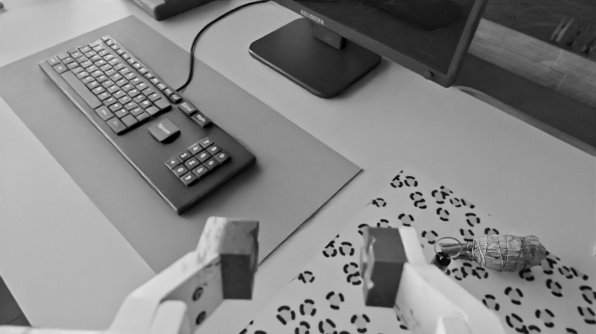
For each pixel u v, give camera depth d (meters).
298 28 0.788
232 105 0.645
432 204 0.527
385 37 0.592
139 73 0.670
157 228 0.490
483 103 0.670
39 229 0.486
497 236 0.458
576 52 0.583
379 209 0.519
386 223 0.505
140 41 0.759
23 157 0.562
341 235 0.492
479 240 0.464
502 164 0.579
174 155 0.551
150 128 0.577
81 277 0.447
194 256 0.098
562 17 0.651
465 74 1.960
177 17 0.826
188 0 0.825
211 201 0.519
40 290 0.436
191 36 0.780
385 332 0.416
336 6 0.624
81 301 0.429
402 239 0.109
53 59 0.681
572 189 0.552
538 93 1.877
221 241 0.104
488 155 0.591
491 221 0.512
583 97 0.632
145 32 0.781
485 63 2.027
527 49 0.624
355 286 0.449
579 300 0.445
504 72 1.981
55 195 0.520
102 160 0.560
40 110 0.624
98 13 0.827
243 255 0.100
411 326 0.103
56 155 0.563
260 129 0.610
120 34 0.773
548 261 0.476
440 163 0.577
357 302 0.436
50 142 0.579
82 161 0.557
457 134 0.618
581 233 0.505
